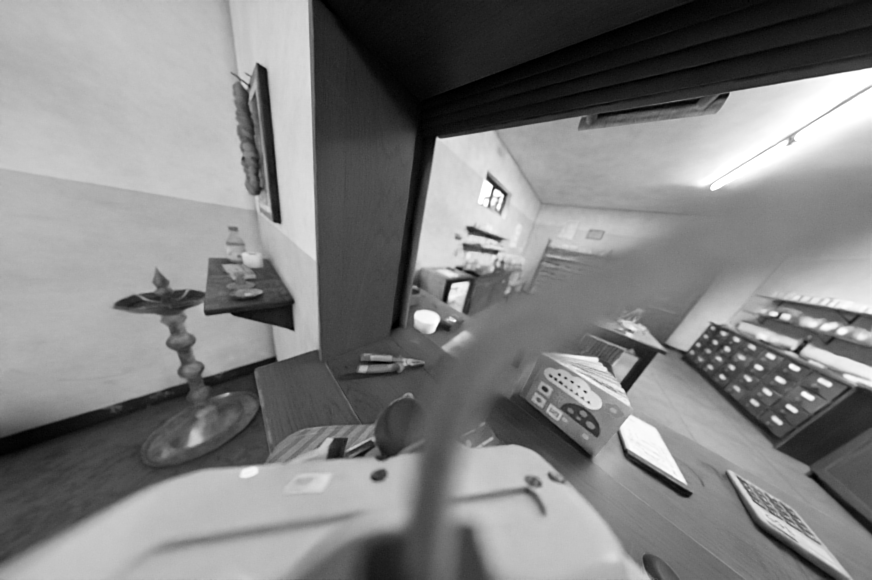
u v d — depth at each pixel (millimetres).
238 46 749
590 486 344
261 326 1270
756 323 2960
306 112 345
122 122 696
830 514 1327
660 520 319
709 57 204
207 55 773
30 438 791
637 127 1803
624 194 3372
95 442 850
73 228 700
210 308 503
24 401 752
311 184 378
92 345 819
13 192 610
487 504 78
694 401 2298
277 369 423
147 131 737
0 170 587
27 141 599
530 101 321
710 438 1764
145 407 1006
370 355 497
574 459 384
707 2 192
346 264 421
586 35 223
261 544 57
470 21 237
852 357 1905
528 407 537
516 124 362
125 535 55
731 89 213
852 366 1879
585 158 2537
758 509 398
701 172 2241
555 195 4324
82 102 637
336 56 285
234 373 1253
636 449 473
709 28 198
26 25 548
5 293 655
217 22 763
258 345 1299
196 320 1029
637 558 269
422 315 795
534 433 419
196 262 954
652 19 216
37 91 586
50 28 569
